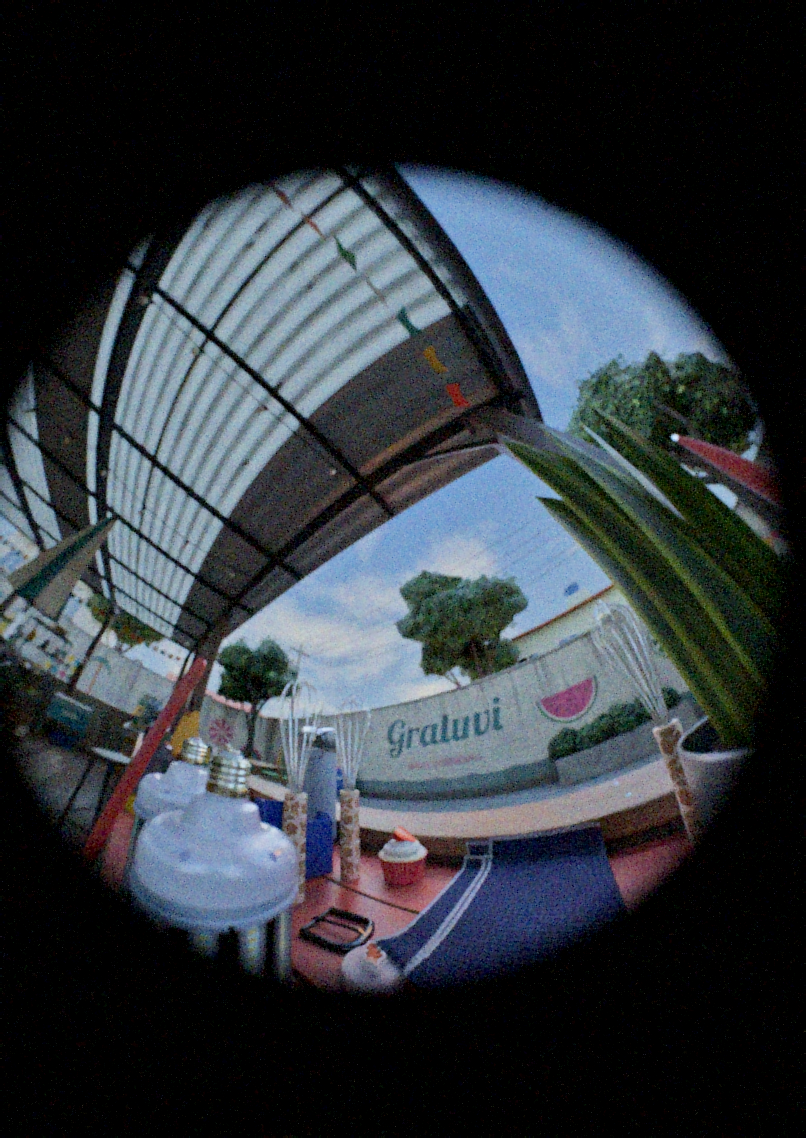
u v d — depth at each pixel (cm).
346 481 161.7
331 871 15.8
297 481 161.4
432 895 10.7
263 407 85.9
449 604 737.7
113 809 8.5
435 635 816.5
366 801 405.8
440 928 5.8
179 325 58.4
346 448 141.9
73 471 100.8
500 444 80.6
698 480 5.1
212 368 86.1
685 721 124.6
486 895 8.5
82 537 77.0
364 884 13.4
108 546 175.4
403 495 173.4
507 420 72.5
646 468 9.8
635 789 11.4
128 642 567.2
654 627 9.4
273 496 167.8
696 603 5.4
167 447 121.1
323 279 58.4
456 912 7.3
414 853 16.6
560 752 251.3
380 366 101.8
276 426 126.0
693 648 5.4
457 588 785.7
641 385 137.1
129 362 61.7
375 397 116.3
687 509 7.0
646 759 138.5
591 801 15.0
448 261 50.6
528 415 118.3
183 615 313.2
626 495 10.0
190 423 111.7
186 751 14.4
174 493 150.7
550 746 273.9
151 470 128.6
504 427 70.9
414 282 61.5
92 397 64.5
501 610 623.2
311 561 224.3
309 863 15.1
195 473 141.3
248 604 274.6
